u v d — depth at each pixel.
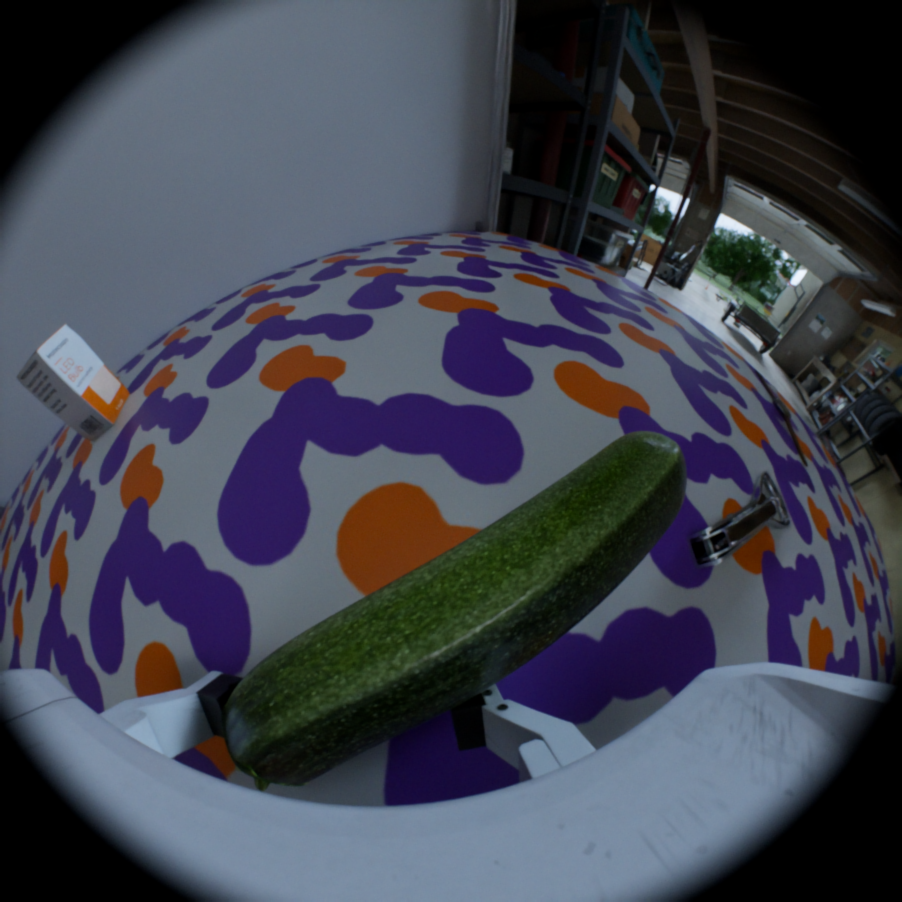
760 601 0.055
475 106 0.224
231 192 0.175
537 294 0.230
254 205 0.215
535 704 0.055
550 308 0.210
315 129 0.167
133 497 0.090
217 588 0.073
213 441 0.116
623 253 2.991
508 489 0.103
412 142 0.259
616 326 0.203
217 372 0.157
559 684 0.059
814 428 1.298
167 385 0.155
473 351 0.159
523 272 0.279
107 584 0.056
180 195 0.125
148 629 0.052
